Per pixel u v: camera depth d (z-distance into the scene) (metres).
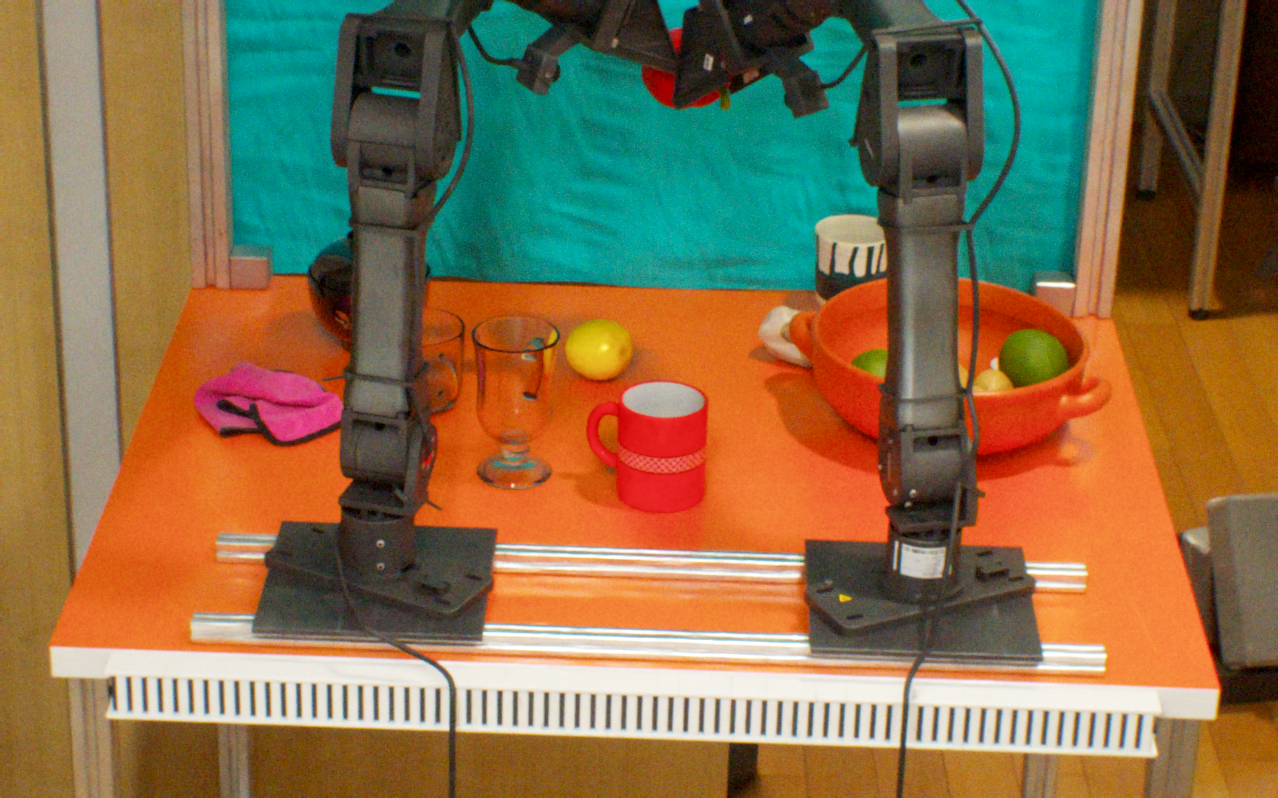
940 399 2.434
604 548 2.585
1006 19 3.016
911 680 2.380
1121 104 2.998
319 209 3.136
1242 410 4.885
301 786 3.510
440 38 2.351
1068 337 2.858
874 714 2.422
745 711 2.423
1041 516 2.698
